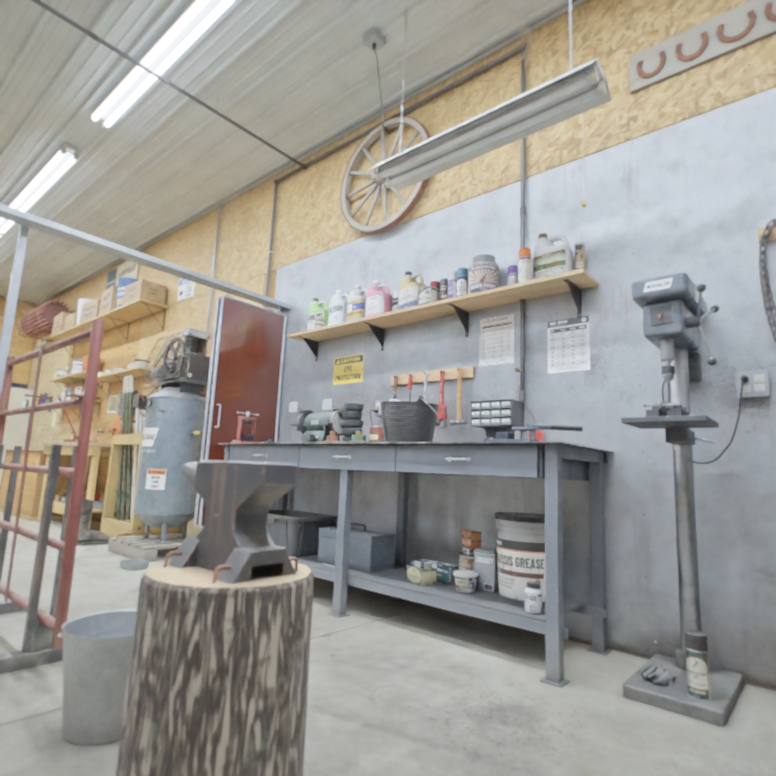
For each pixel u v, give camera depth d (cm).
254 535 111.6
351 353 365.8
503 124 244.5
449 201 327.4
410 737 143.1
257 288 458.7
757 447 203.8
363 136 393.4
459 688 177.8
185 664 94.3
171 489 404.3
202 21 303.5
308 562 294.7
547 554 194.3
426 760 132.1
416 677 185.9
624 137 258.5
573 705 168.6
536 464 201.4
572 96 224.7
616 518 234.1
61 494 582.1
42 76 362.1
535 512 259.5
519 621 202.6
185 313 542.4
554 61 292.0
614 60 268.2
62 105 391.5
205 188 499.6
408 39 317.6
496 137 247.1
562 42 290.4
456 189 325.1
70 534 175.9
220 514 112.7
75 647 133.5
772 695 184.5
